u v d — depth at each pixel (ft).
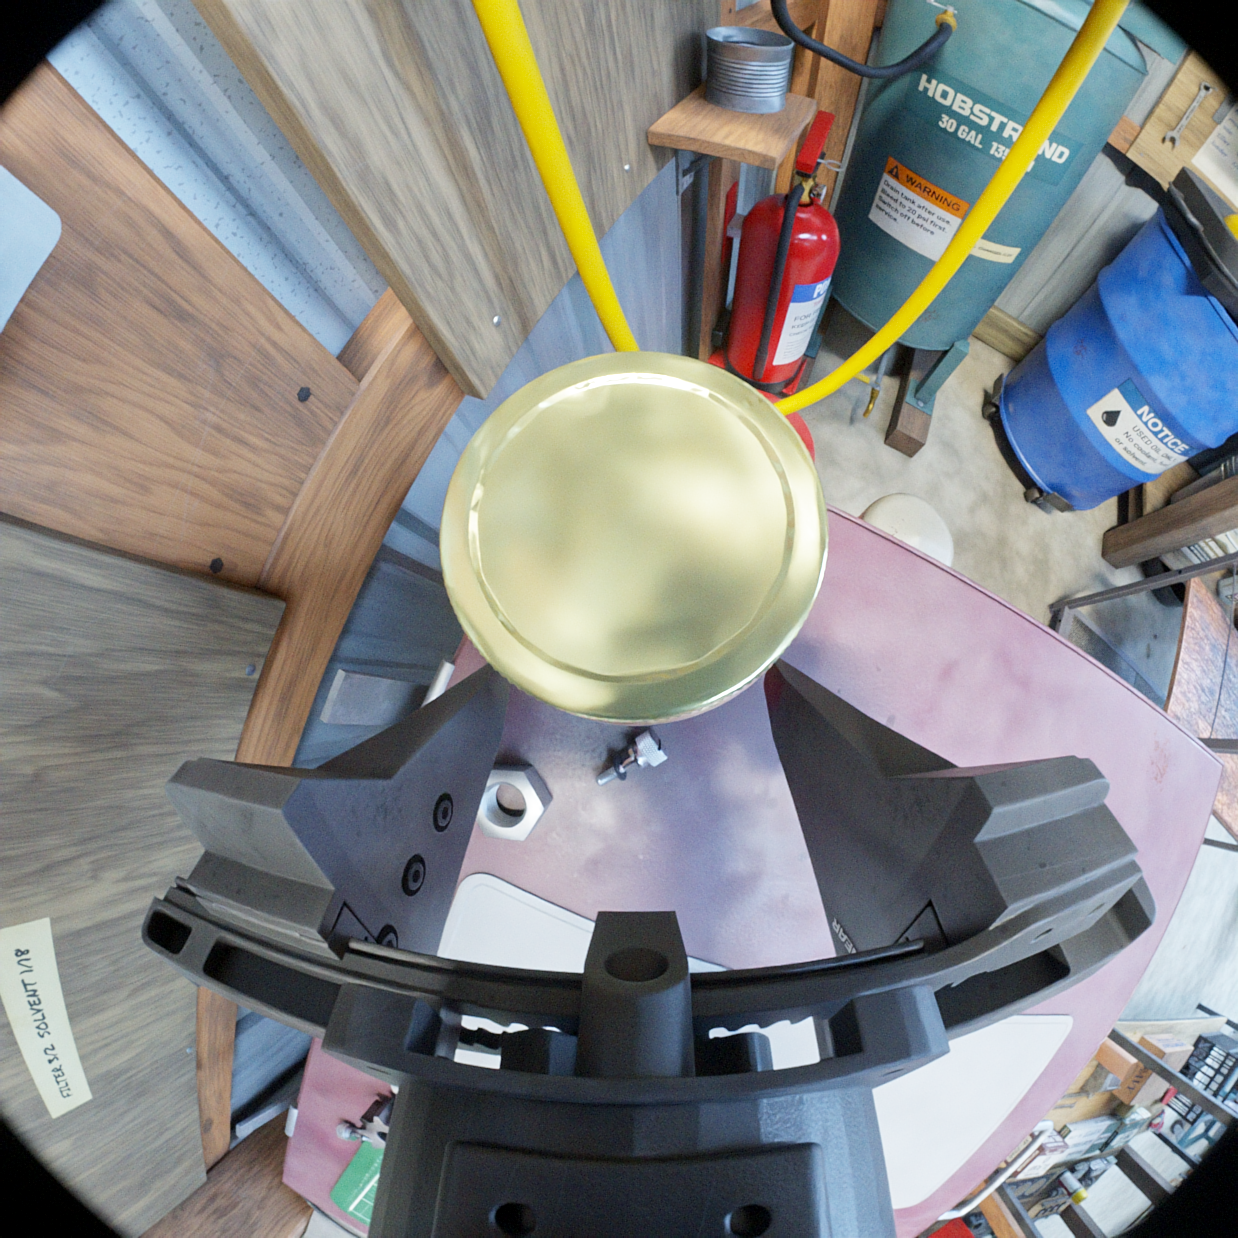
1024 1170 1.369
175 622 0.488
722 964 0.606
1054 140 0.871
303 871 0.173
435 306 0.689
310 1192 0.528
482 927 0.641
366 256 0.659
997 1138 0.432
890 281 2.332
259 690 0.753
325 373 0.618
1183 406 1.474
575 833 0.659
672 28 0.627
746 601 0.266
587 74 0.578
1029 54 0.540
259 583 0.677
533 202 0.734
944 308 2.297
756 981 0.172
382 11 0.223
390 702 0.686
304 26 0.175
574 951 0.624
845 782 0.267
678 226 1.820
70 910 0.314
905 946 0.171
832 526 0.688
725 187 1.570
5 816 0.224
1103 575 3.277
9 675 0.239
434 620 1.583
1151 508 2.683
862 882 0.240
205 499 0.510
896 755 0.246
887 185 1.753
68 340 0.221
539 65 0.481
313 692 0.920
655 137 0.887
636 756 0.626
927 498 3.577
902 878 0.202
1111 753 0.574
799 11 1.110
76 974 0.295
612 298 0.857
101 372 0.281
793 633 0.259
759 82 0.751
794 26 0.688
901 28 0.856
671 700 0.260
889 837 0.218
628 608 0.272
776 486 0.274
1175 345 1.291
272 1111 0.575
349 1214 0.501
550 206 0.784
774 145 0.825
